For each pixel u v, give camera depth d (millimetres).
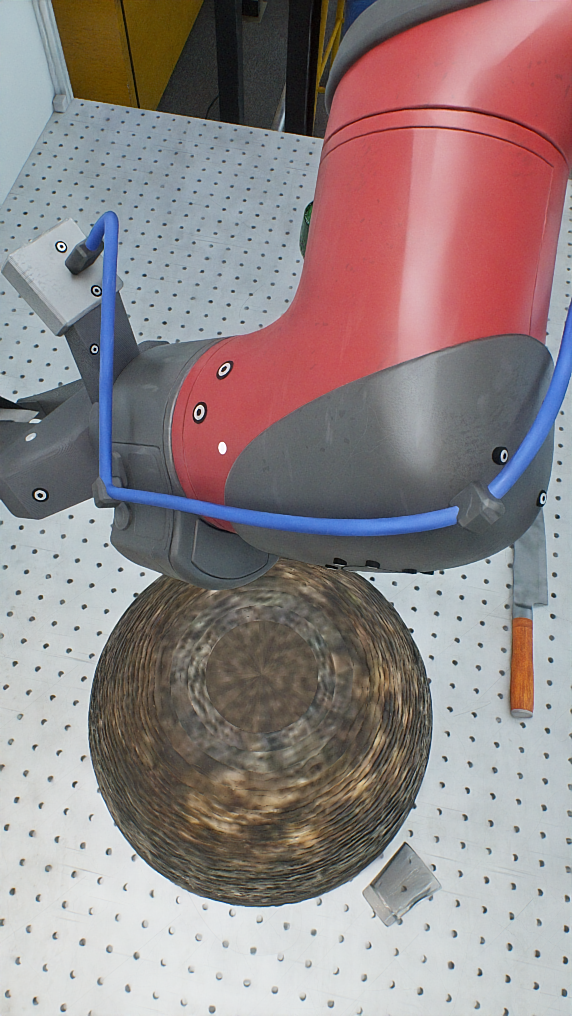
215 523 300
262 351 259
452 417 212
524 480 222
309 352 237
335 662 612
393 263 221
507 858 709
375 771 595
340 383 226
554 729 765
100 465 309
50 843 704
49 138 1153
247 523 251
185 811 578
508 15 216
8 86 1038
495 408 215
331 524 227
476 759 749
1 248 1046
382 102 228
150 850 630
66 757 739
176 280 1028
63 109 1175
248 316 1003
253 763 575
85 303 316
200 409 272
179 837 590
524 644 782
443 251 219
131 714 602
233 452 259
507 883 699
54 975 656
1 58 1007
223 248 1058
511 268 224
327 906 686
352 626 629
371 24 236
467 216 219
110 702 629
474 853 710
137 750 596
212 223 1080
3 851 700
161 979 657
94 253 303
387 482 218
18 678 774
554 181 233
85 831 709
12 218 1073
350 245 229
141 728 594
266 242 1069
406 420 213
